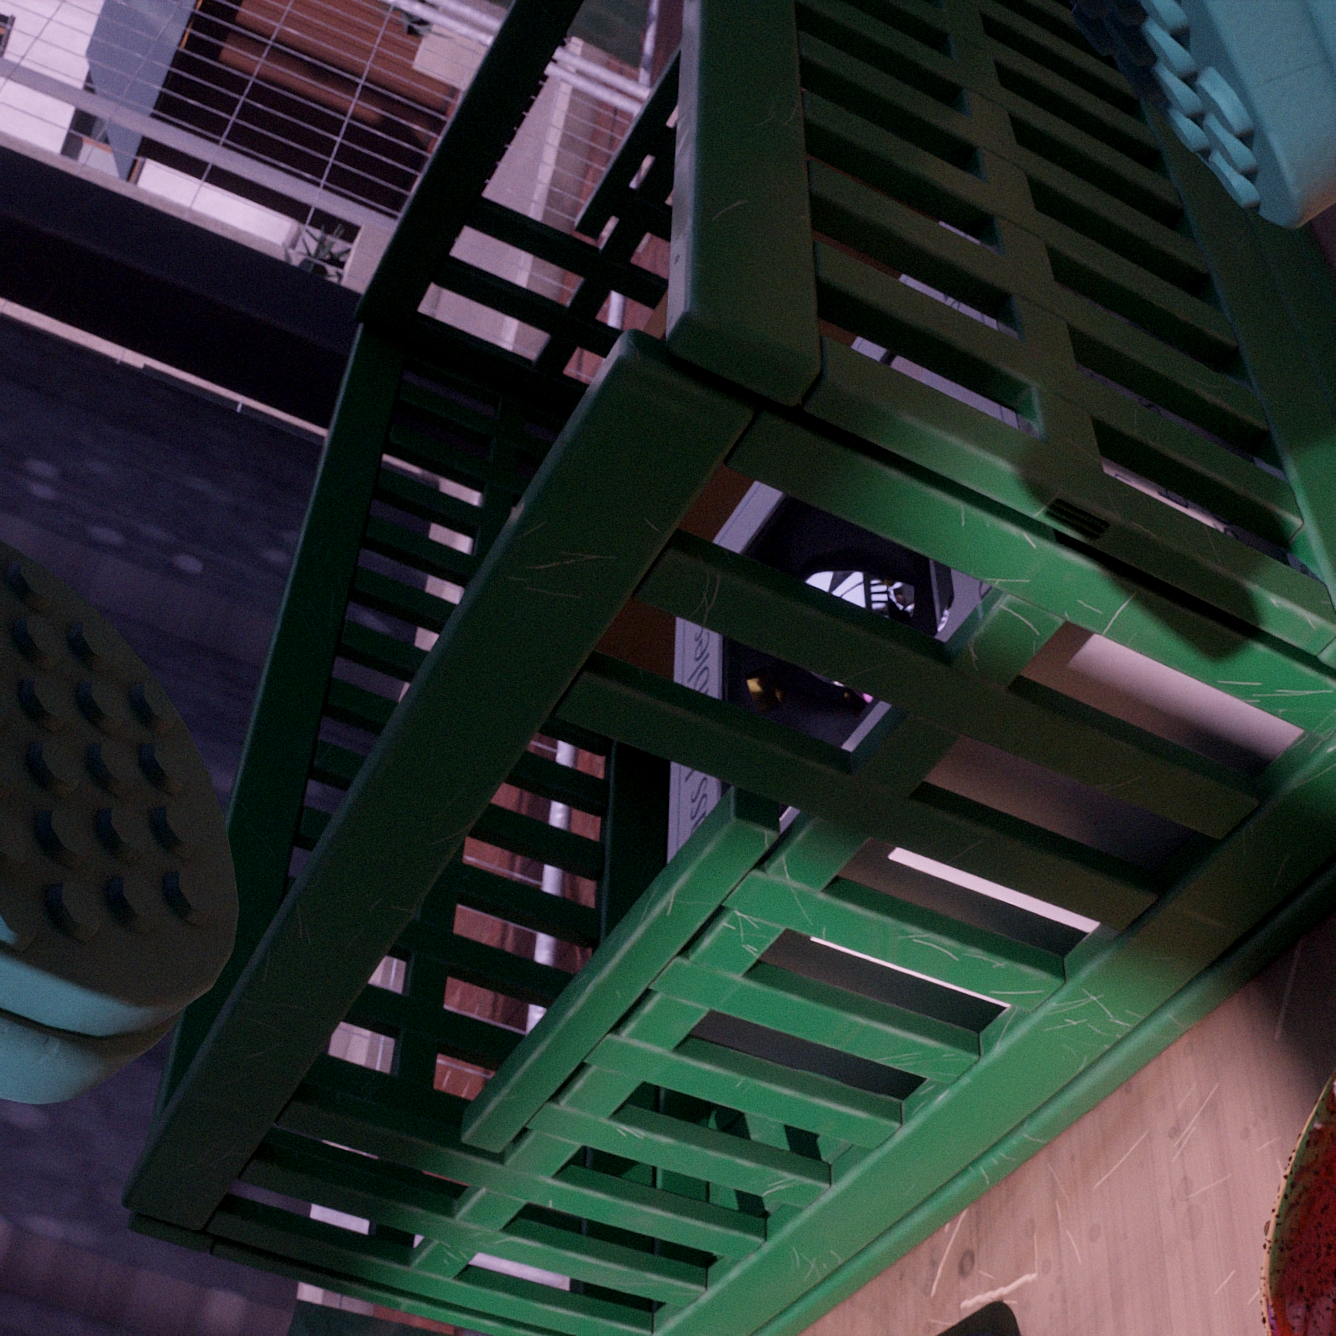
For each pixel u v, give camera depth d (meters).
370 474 0.659
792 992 0.360
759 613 0.291
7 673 0.086
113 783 0.088
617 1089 0.384
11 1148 0.572
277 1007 0.365
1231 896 0.335
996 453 0.269
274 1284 0.589
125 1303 0.567
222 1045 0.376
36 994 0.077
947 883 0.367
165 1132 0.402
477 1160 0.406
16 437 0.769
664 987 0.358
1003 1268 0.395
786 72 0.326
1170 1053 0.371
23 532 0.743
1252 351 0.349
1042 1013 0.362
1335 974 0.333
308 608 0.600
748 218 0.278
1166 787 0.316
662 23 6.409
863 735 0.363
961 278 0.310
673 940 0.346
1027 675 0.328
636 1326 0.464
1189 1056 0.364
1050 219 0.343
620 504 0.275
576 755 3.289
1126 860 0.362
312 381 0.855
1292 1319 0.246
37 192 0.808
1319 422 0.342
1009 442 0.273
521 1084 0.382
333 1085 0.487
